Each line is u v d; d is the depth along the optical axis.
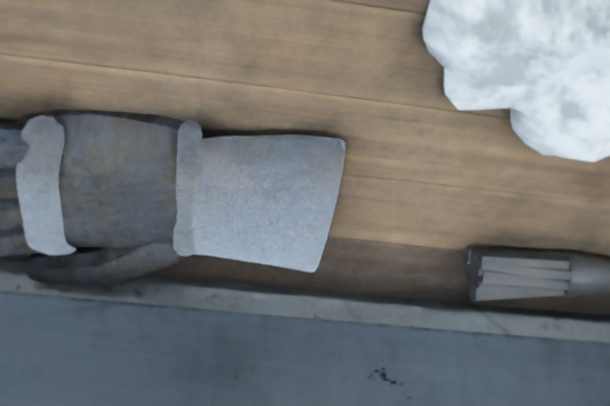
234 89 0.463
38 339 0.586
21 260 0.576
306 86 0.462
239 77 0.456
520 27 0.400
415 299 0.686
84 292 0.635
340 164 0.474
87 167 0.474
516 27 0.400
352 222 0.552
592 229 0.562
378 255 0.579
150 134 0.472
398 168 0.513
